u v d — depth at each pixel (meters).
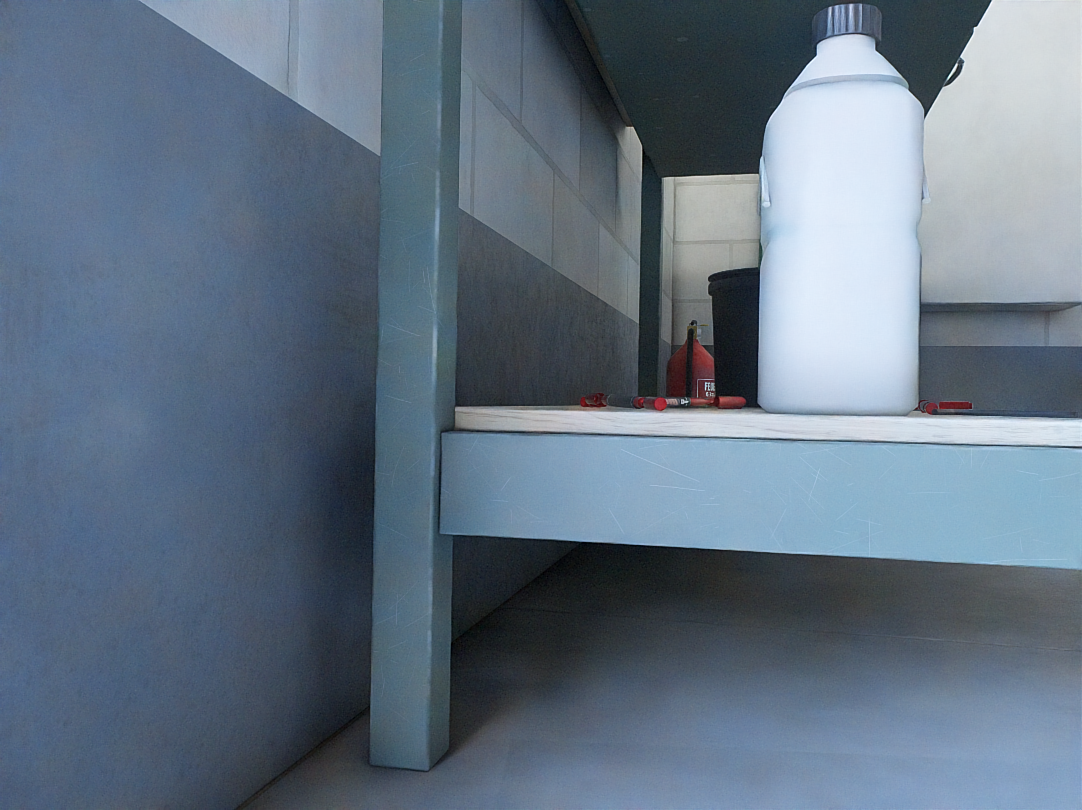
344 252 0.693
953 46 1.204
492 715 0.736
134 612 0.468
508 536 0.617
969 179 2.734
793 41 1.197
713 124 1.560
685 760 0.651
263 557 0.588
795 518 0.573
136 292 0.465
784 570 1.398
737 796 0.593
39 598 0.406
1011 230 2.706
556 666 0.875
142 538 0.473
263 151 0.579
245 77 0.558
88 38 0.428
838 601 1.188
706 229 3.140
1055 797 0.601
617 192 1.959
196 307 0.514
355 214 0.711
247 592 0.571
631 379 2.221
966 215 2.735
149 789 0.482
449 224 0.640
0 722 0.386
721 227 3.128
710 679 0.843
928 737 0.705
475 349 1.013
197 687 0.522
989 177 2.721
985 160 2.723
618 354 2.015
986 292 2.722
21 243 0.392
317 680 0.664
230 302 0.547
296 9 0.616
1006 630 1.050
